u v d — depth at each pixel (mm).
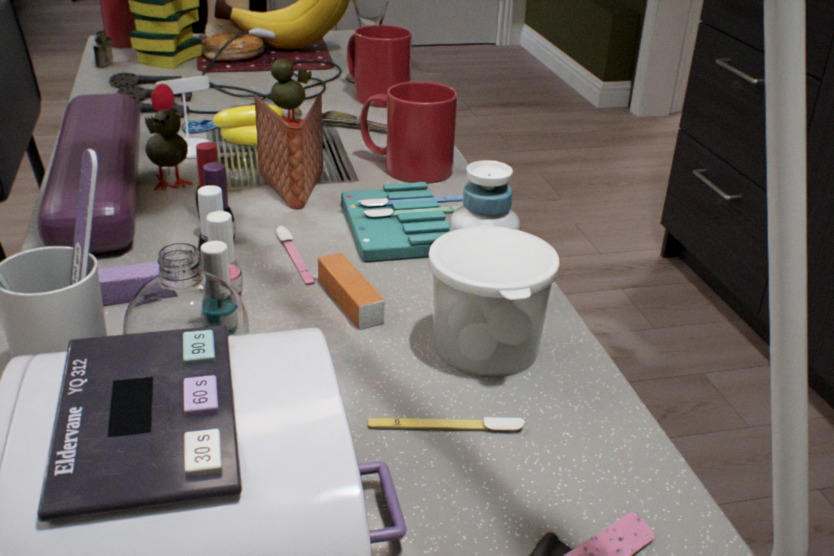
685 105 2294
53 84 3665
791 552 435
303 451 462
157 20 1346
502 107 3620
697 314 2263
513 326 693
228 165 1152
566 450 632
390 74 1237
